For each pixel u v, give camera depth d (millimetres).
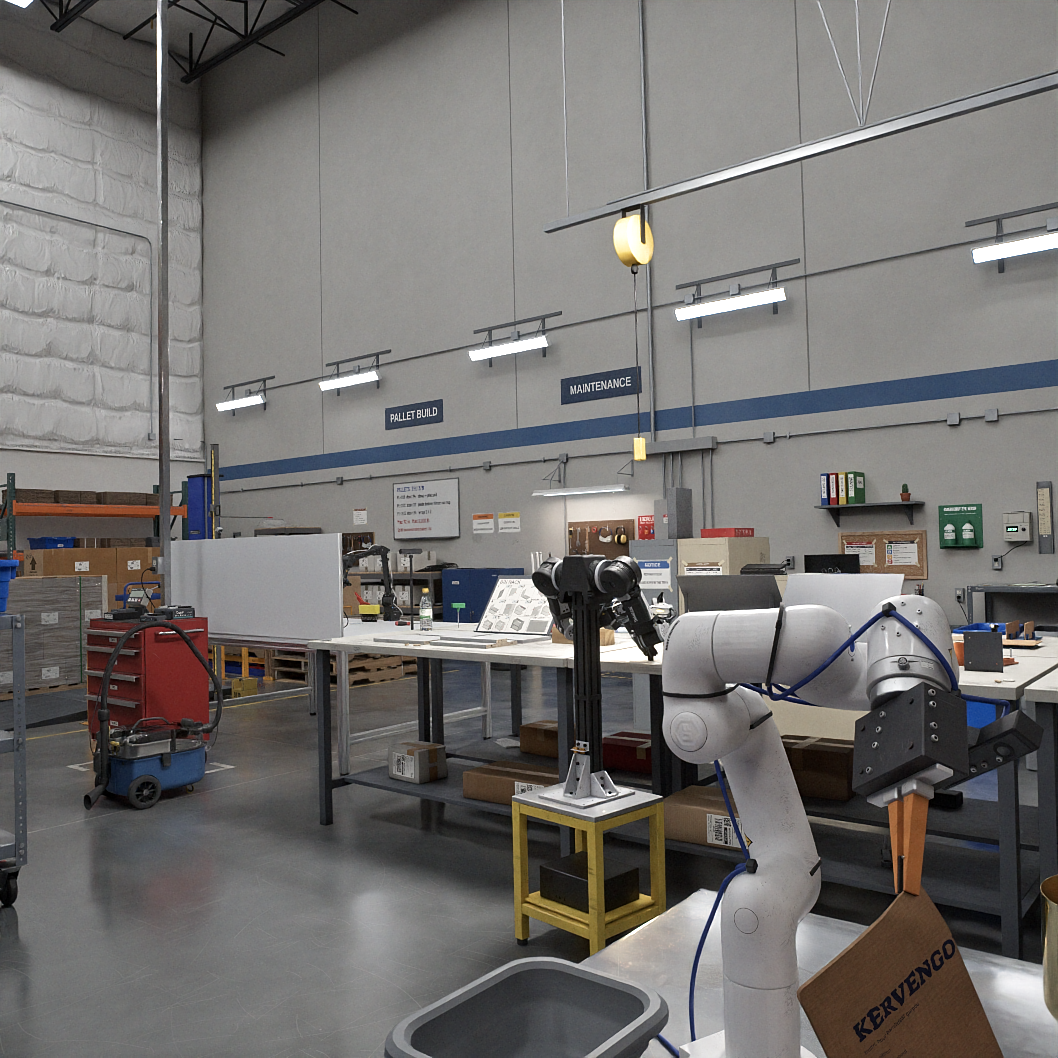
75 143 13944
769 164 4170
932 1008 759
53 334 13568
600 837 2751
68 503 12897
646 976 1382
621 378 10360
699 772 4399
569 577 2983
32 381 13329
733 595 3899
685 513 6631
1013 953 2523
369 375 12681
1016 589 7279
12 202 13195
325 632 5384
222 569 6025
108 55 14384
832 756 3864
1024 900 2714
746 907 971
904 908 761
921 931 761
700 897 1692
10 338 13124
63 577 8651
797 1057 976
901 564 8434
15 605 8310
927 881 2895
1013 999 1276
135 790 4664
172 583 6392
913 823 795
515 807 2989
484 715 6297
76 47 14013
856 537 8695
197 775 4957
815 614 951
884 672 877
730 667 991
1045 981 1148
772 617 977
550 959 1219
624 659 3365
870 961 742
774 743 1102
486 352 11360
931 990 760
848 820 3614
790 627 955
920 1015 754
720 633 997
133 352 14519
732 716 1021
